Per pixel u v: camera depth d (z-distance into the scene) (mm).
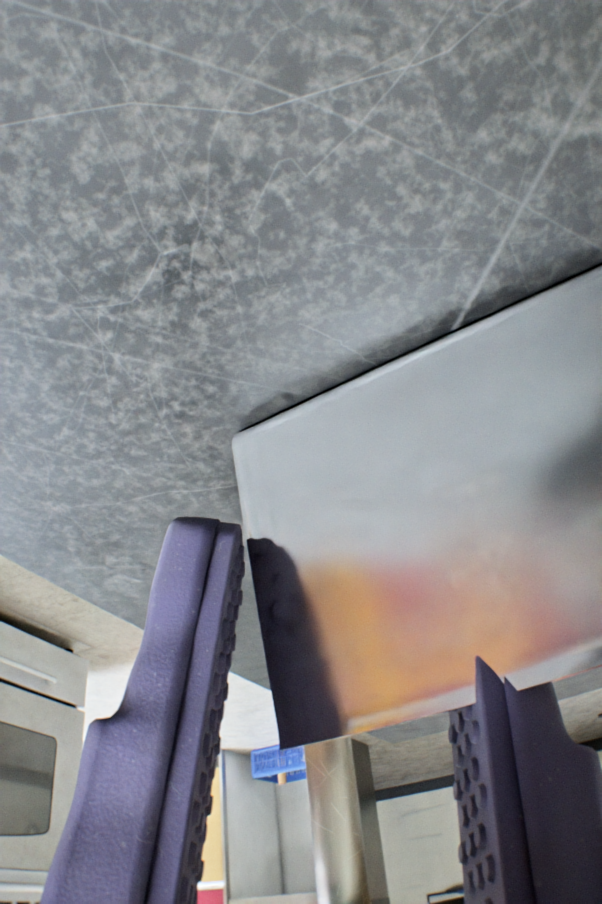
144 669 76
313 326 100
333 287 94
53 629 1976
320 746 486
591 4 64
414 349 105
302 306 96
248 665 213
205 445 120
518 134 76
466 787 74
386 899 3000
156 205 81
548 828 61
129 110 70
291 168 78
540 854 59
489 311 100
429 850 4578
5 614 1872
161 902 55
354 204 83
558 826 61
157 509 135
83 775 65
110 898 55
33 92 67
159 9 62
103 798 63
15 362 99
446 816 4670
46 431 113
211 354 102
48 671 1887
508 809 63
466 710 77
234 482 130
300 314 97
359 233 87
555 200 84
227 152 76
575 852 59
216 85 69
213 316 96
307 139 75
